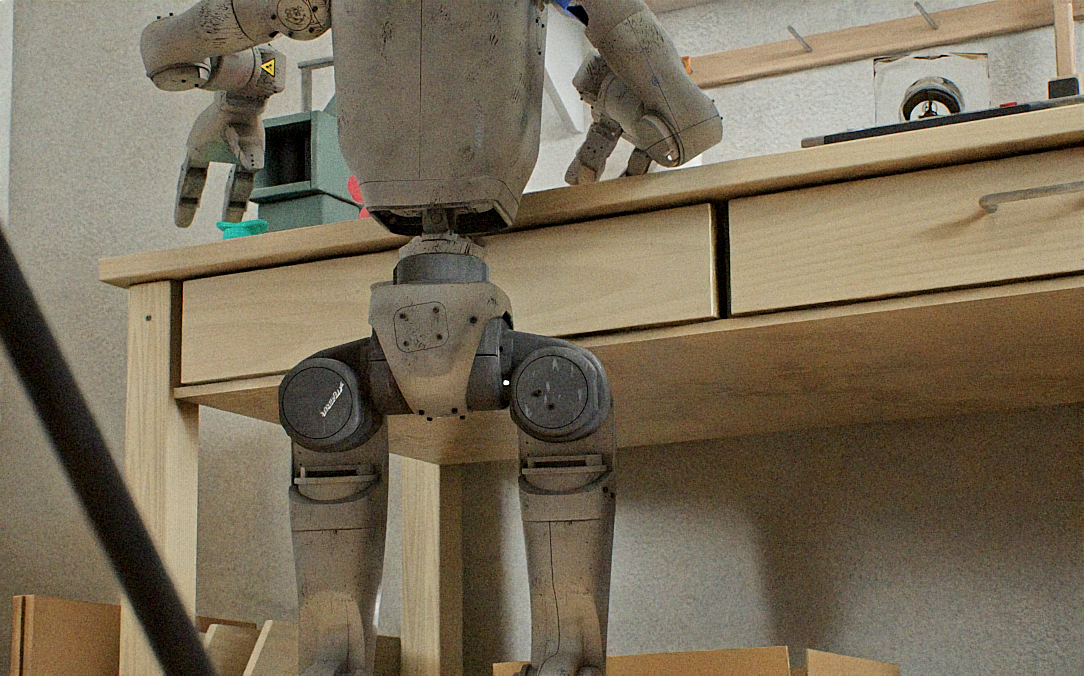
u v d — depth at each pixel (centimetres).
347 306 280.8
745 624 325.4
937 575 314.1
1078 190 238.4
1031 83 319.2
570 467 247.7
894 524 317.9
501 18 251.8
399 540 353.1
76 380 86.8
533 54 254.7
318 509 251.6
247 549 365.4
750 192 259.4
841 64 332.5
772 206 257.4
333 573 250.6
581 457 249.3
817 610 321.0
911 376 283.4
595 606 246.4
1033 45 320.0
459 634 341.0
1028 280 244.5
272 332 285.2
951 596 312.7
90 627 326.3
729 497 329.6
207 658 88.5
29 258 394.9
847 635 318.5
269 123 317.0
